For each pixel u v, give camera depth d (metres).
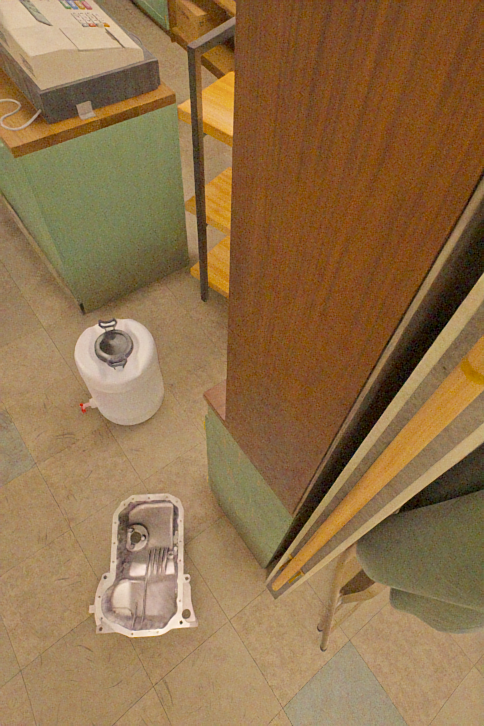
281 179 0.468
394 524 0.760
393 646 1.699
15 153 1.572
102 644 1.646
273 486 1.063
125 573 1.722
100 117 1.665
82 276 2.143
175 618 1.600
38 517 1.843
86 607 1.698
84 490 1.907
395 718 1.601
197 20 3.340
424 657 1.690
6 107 1.654
